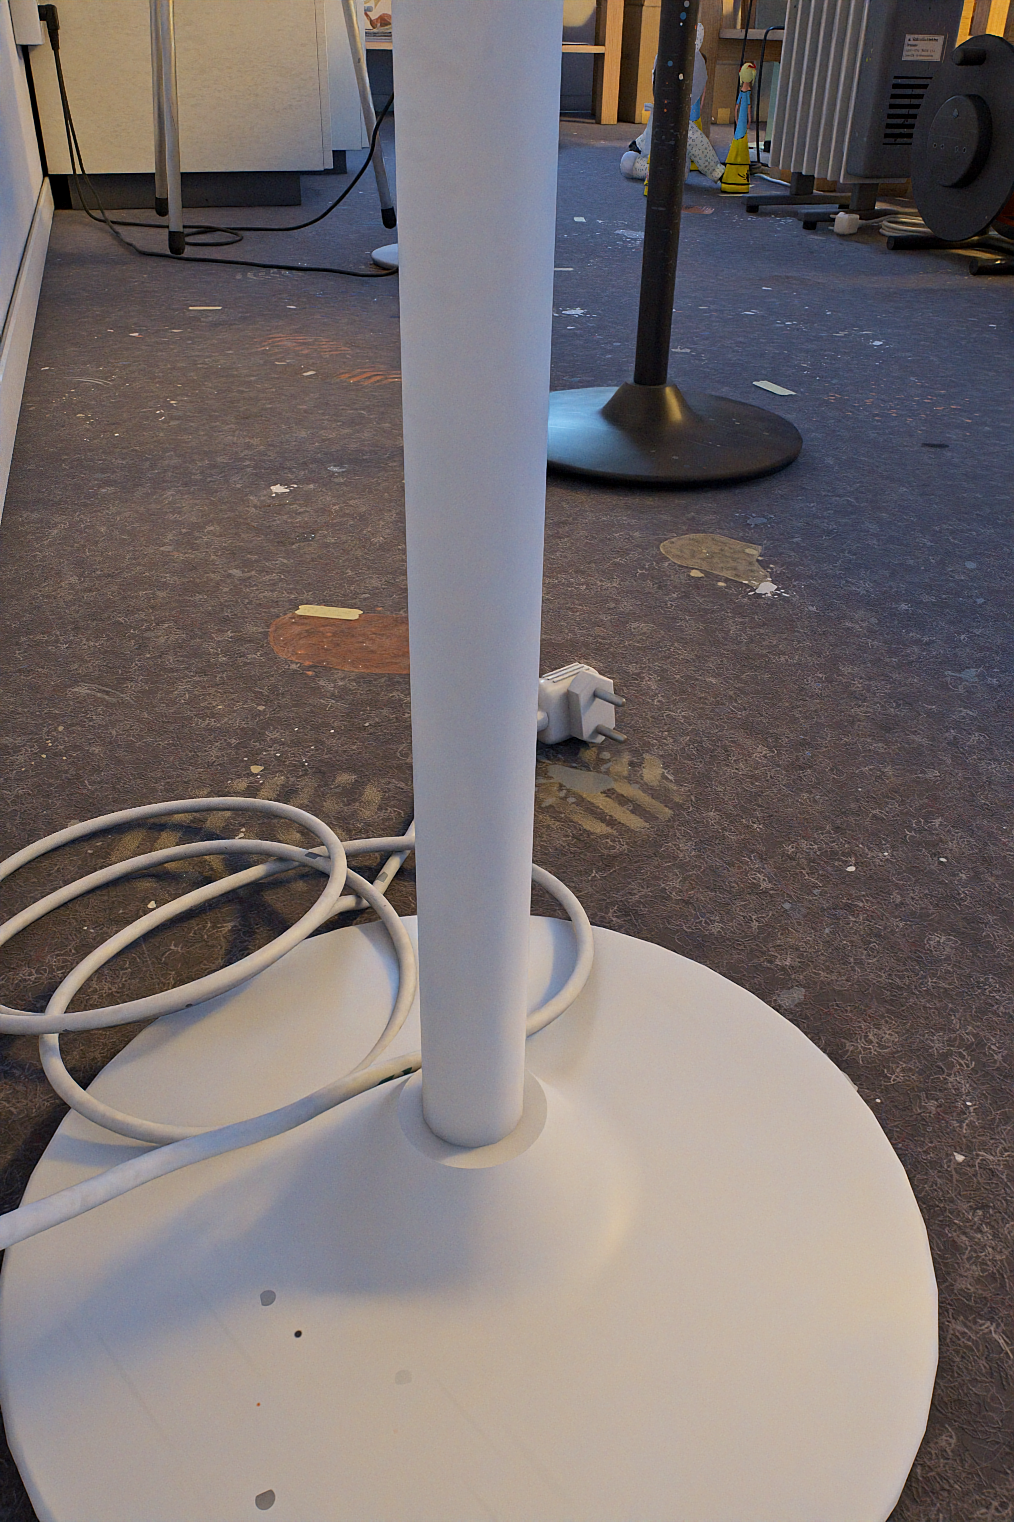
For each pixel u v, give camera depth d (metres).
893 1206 0.332
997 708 0.611
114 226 1.945
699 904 0.469
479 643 0.226
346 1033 0.378
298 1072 0.364
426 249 0.191
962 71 1.697
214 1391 0.280
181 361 1.188
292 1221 0.316
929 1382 0.290
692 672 0.638
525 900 0.270
